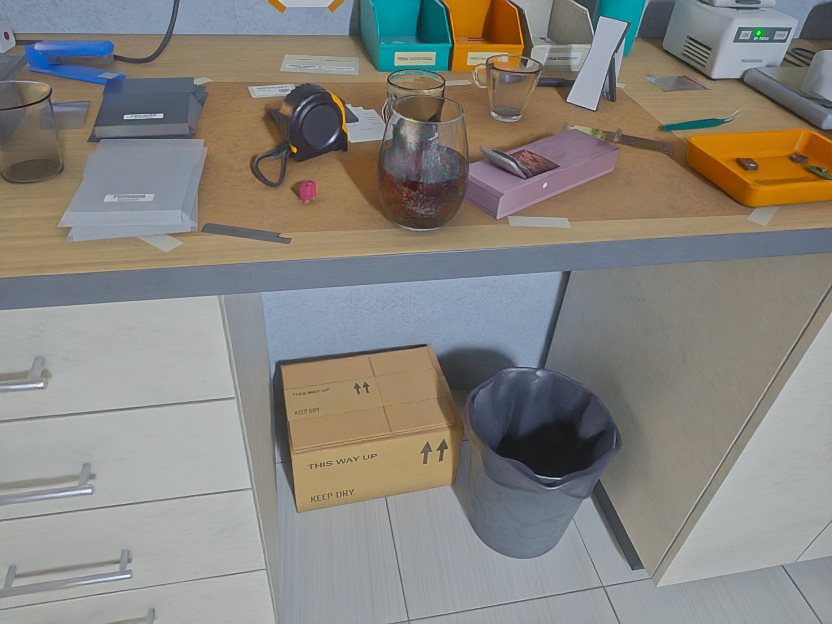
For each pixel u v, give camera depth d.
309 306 1.368
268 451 1.098
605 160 0.654
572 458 1.243
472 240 0.551
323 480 1.277
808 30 1.180
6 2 0.902
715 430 0.966
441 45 0.876
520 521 1.171
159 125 0.658
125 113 0.675
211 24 0.973
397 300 1.407
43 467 0.648
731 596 1.244
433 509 1.358
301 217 0.563
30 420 0.604
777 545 1.160
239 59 0.891
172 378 0.605
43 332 0.542
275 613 0.980
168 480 0.700
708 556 1.130
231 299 0.652
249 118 0.729
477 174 0.591
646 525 1.186
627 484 1.245
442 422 1.277
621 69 0.963
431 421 1.278
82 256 0.497
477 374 1.621
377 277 0.537
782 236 0.602
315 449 1.218
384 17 0.993
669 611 1.212
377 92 0.821
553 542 1.258
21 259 0.489
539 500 1.109
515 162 0.580
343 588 1.209
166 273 0.494
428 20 0.974
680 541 1.084
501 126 0.757
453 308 1.456
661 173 0.681
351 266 0.525
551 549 1.291
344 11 0.999
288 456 1.444
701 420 0.998
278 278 0.518
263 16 0.980
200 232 0.534
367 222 0.563
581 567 1.273
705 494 1.006
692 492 1.036
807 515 1.100
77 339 0.554
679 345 1.040
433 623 1.167
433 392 1.342
